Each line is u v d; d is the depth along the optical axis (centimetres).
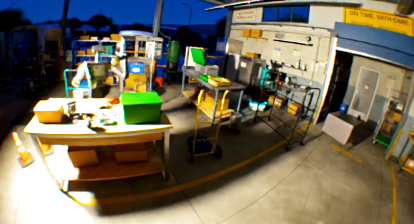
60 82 358.9
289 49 437.1
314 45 362.9
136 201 116.2
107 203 99.8
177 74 545.9
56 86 326.3
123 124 122.6
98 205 92.3
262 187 158.9
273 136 290.9
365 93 380.0
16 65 270.9
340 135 214.1
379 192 83.1
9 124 105.1
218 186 159.9
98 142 107.2
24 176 60.6
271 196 142.4
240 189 156.3
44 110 80.0
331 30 298.7
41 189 65.7
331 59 313.7
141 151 154.2
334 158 202.9
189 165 192.2
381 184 95.3
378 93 328.3
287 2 434.2
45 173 88.4
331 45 317.7
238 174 183.5
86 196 95.4
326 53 332.3
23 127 126.2
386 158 147.1
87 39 357.3
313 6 356.6
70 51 345.8
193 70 436.6
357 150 212.3
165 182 154.2
